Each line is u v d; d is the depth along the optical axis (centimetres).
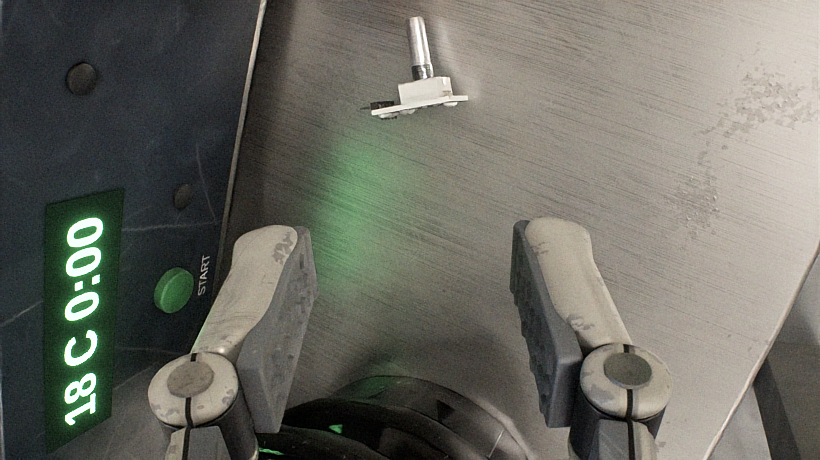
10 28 11.7
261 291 9.1
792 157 15.9
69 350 16.5
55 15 12.6
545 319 8.5
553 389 8.1
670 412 18.8
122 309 18.1
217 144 19.7
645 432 6.6
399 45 19.9
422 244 21.1
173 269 19.8
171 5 15.6
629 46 17.0
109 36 14.1
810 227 16.0
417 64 18.4
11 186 13.1
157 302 19.4
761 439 101.3
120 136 15.7
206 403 7.1
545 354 8.5
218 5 17.3
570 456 8.0
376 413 18.6
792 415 74.5
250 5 18.6
